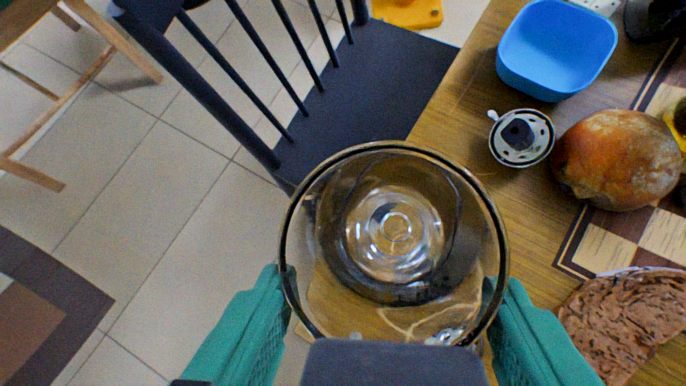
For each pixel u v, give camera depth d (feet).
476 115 1.463
